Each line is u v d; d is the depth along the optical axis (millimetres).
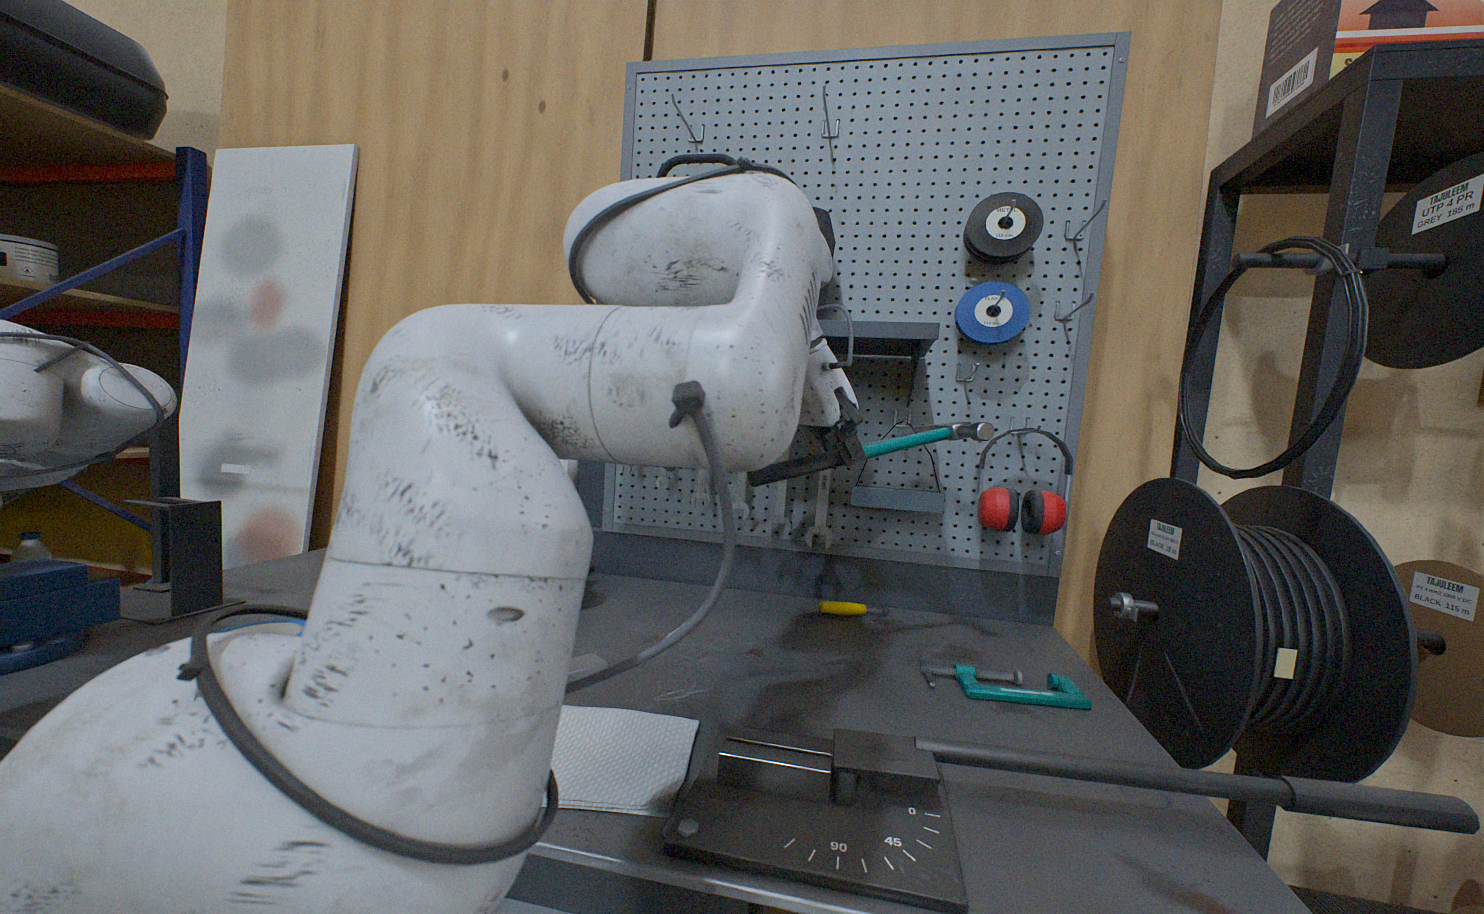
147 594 899
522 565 182
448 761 163
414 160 1438
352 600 168
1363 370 1145
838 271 1036
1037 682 774
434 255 1430
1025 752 495
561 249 1365
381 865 152
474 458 183
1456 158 1004
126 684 177
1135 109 1146
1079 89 939
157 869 150
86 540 1847
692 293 306
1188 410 955
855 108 1008
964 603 1041
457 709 166
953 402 1042
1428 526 1145
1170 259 1138
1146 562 883
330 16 1479
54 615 688
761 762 489
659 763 524
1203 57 1122
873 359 1037
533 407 243
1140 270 1148
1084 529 1173
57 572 687
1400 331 792
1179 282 1135
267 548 1437
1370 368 1143
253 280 1488
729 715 638
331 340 1442
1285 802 465
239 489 1462
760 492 1097
